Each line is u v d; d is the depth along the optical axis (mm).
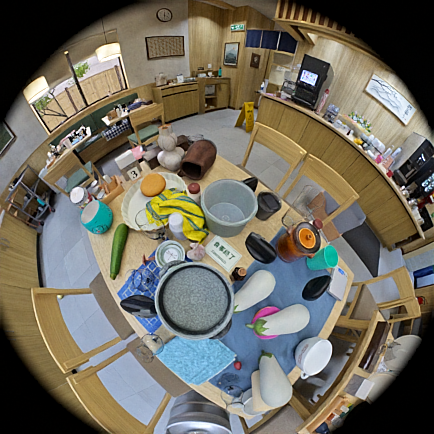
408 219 606
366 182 1086
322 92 952
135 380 533
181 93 1831
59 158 757
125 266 367
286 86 1282
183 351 246
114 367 555
